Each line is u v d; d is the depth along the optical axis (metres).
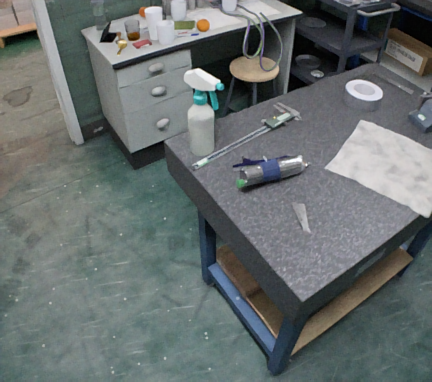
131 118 1.956
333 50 2.240
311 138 1.135
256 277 0.931
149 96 1.932
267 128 1.159
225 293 1.517
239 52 2.661
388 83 1.374
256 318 1.427
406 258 1.584
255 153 1.087
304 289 0.788
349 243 0.868
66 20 1.903
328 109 1.243
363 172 1.027
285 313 0.866
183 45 1.824
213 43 2.486
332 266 0.826
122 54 1.739
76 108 2.282
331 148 1.103
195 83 0.937
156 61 1.821
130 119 1.956
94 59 2.012
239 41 2.596
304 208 0.940
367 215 0.926
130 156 2.216
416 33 2.994
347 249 0.856
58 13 1.854
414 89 1.351
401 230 0.897
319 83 1.359
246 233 0.891
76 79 2.160
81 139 2.430
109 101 2.085
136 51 1.757
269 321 1.402
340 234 0.886
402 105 1.271
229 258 1.548
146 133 2.077
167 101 2.019
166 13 2.059
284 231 0.895
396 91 1.336
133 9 2.081
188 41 1.827
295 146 1.108
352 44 2.341
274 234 0.889
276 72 2.176
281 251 0.855
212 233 1.442
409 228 0.941
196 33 1.865
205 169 1.041
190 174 1.042
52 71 2.070
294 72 2.649
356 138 1.131
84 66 2.137
